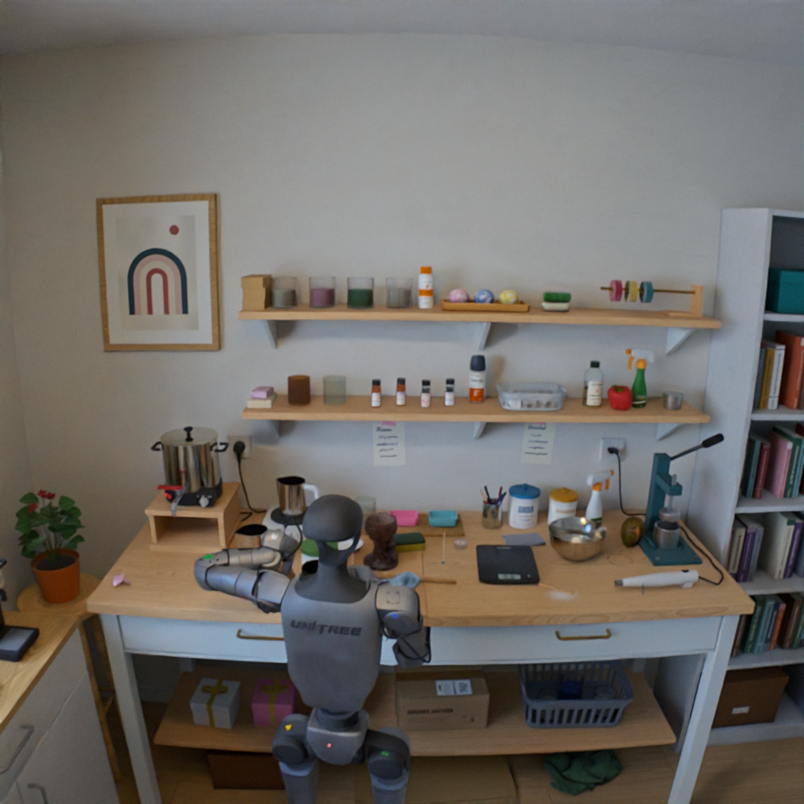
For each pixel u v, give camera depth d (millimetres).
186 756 2246
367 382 2201
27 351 2158
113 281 2084
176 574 1826
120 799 2017
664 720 2133
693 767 1867
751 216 1867
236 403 2214
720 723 2263
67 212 2043
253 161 2017
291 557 1699
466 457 2270
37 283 2100
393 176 2035
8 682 1365
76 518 1945
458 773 2196
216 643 1722
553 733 2101
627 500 2319
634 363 2193
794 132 1995
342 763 1439
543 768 2234
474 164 2028
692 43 1824
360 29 1884
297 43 1925
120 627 1720
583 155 2021
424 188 2046
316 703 1397
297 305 2069
